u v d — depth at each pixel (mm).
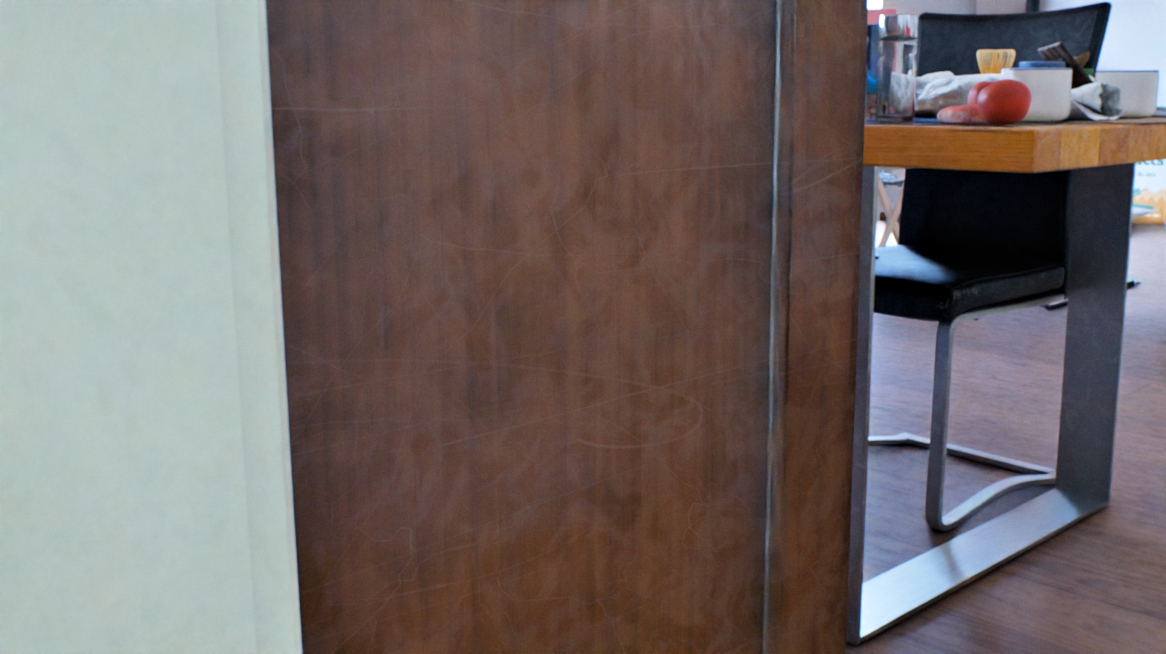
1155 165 7188
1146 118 1841
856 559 1733
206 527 242
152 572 235
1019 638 1778
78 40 212
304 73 411
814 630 666
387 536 461
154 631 237
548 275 500
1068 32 2368
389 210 442
